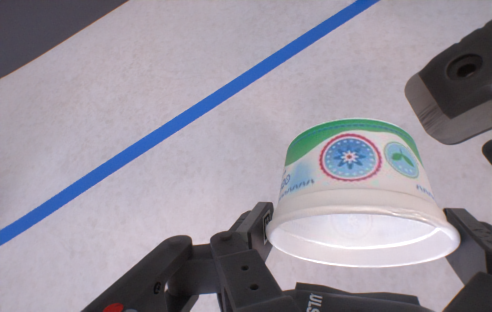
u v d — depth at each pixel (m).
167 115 0.315
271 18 0.348
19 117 0.396
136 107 0.336
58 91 0.400
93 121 0.345
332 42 0.301
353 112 0.253
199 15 0.395
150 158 0.291
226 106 0.298
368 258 0.147
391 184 0.101
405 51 0.270
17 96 0.425
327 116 0.258
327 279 0.194
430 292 0.175
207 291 0.109
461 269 0.107
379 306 0.070
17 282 0.262
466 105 0.069
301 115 0.266
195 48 0.361
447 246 0.111
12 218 0.303
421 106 0.080
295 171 0.123
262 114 0.280
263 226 0.132
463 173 0.203
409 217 0.092
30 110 0.397
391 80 0.258
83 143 0.331
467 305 0.061
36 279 0.258
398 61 0.266
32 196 0.312
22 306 0.248
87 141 0.331
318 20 0.324
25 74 0.452
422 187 0.106
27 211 0.303
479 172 0.200
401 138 0.118
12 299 0.255
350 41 0.295
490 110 0.067
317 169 0.113
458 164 0.207
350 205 0.094
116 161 0.302
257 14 0.360
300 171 0.120
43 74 0.436
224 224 0.234
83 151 0.324
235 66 0.324
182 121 0.304
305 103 0.272
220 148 0.273
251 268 0.081
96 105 0.359
